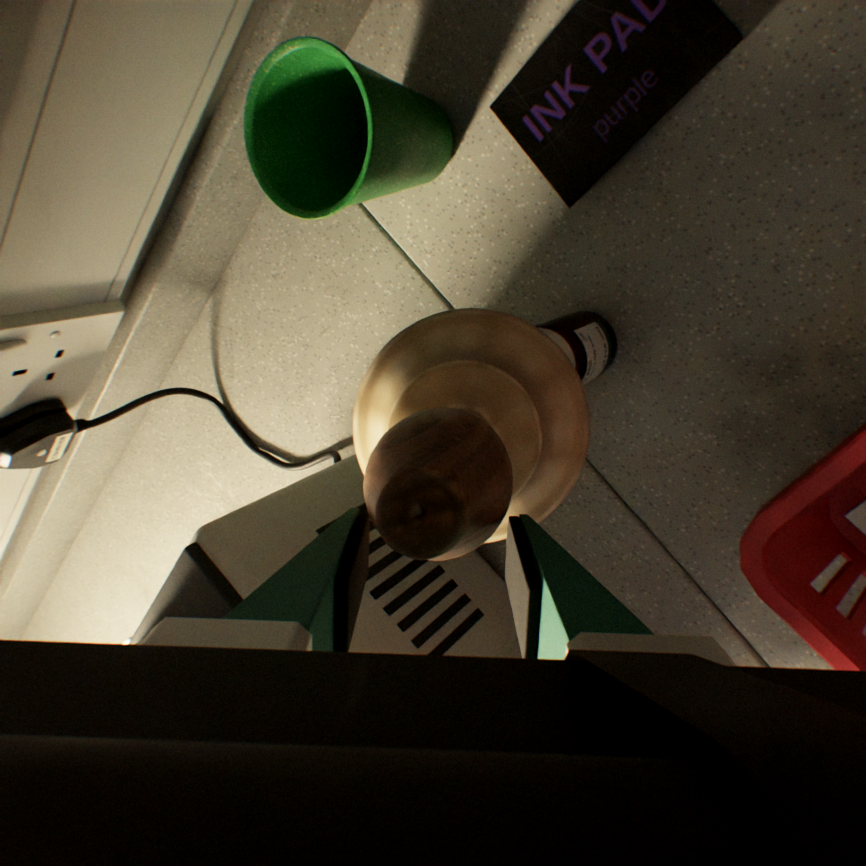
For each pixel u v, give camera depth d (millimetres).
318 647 91
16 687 54
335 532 120
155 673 57
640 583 449
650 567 442
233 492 635
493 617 459
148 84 349
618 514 444
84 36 307
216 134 456
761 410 384
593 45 365
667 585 439
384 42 444
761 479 393
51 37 298
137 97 351
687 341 395
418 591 439
